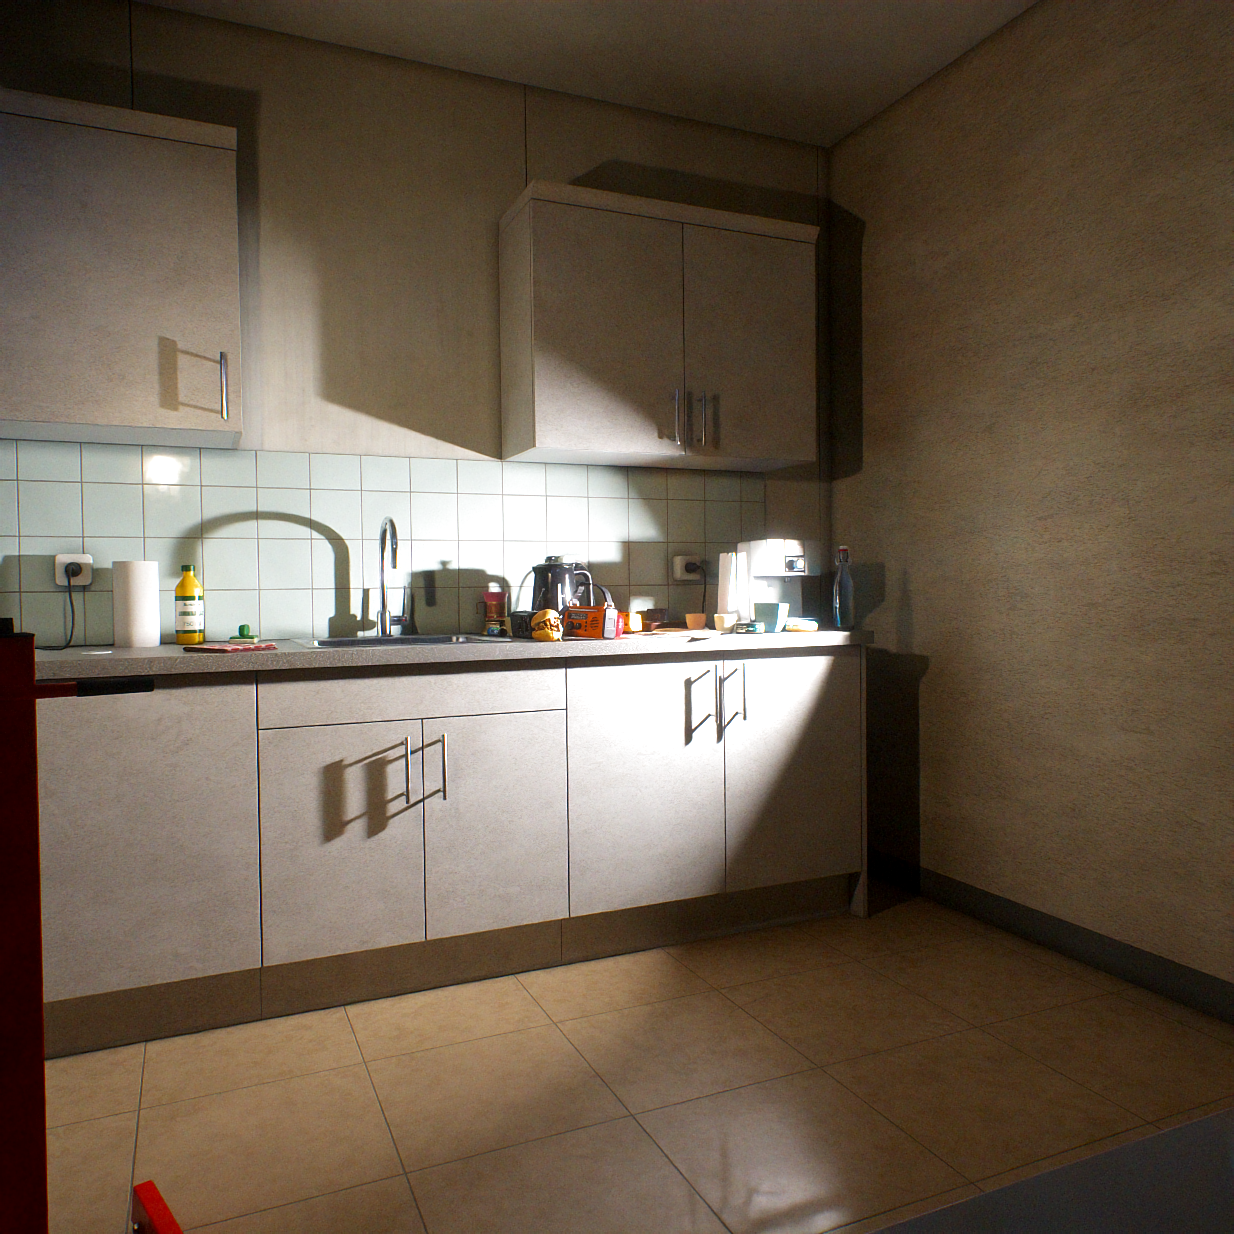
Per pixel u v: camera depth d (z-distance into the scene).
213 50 2.779
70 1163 1.793
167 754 2.230
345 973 2.464
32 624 2.614
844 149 3.558
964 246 3.022
